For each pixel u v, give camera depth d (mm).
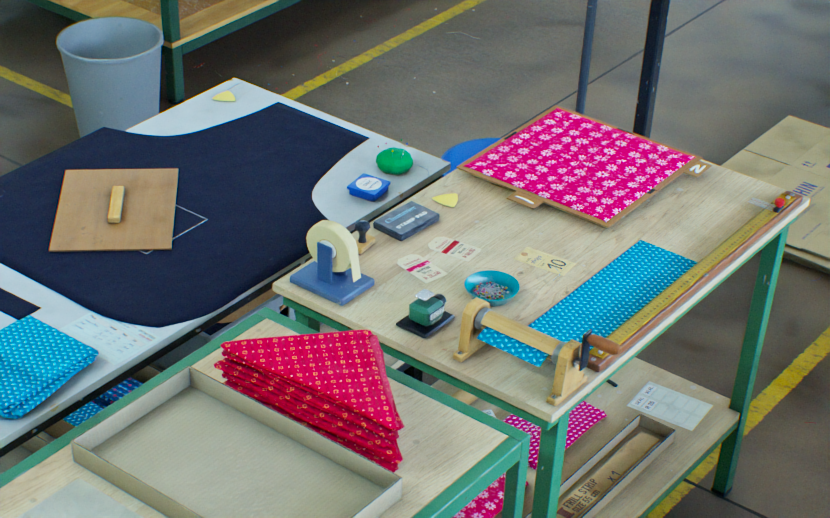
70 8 4997
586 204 2957
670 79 5126
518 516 2559
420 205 2950
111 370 2603
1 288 2790
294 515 2291
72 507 2301
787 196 2997
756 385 3794
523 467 2491
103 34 4688
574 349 2450
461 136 4781
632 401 3333
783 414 3705
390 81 5072
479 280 2763
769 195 3039
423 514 2304
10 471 2363
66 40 4600
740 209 2994
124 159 3175
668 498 3454
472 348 2586
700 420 3285
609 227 2931
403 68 5150
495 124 4849
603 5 5593
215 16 4937
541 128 3198
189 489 2333
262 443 2424
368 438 2356
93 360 2606
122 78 4486
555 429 2548
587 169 3066
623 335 2619
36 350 2593
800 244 4239
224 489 2334
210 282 2820
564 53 5267
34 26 5352
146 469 2369
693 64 5220
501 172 3048
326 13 5488
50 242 2917
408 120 4858
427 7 5547
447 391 3348
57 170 3133
